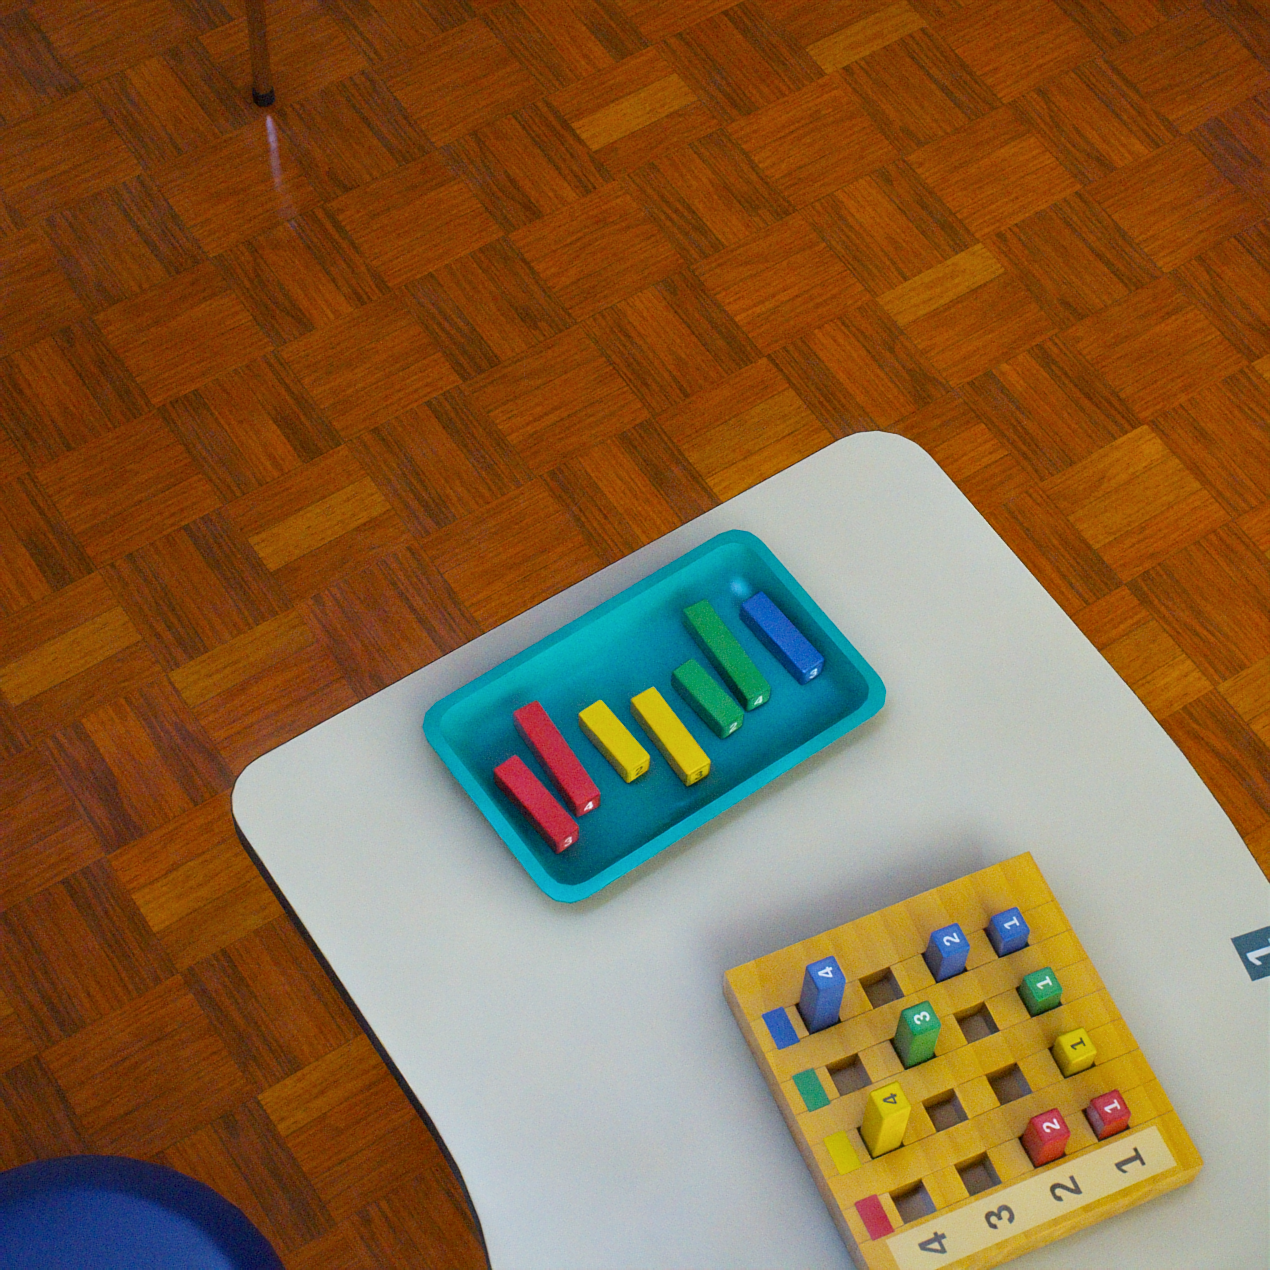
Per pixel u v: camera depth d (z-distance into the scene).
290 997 2.710
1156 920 1.963
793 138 3.291
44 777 2.827
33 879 2.768
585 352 3.121
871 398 3.099
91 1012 2.697
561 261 3.187
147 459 3.031
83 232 3.190
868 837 1.991
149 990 2.710
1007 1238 1.803
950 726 2.039
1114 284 3.191
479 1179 1.852
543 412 3.077
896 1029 1.853
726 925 1.952
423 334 3.128
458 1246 2.586
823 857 1.982
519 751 2.016
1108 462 3.063
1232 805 2.847
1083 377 3.122
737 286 3.175
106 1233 2.051
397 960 1.932
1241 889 1.977
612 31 3.371
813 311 3.160
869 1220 1.806
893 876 1.975
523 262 3.185
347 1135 2.639
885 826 1.996
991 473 3.051
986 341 3.144
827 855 1.982
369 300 3.151
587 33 3.368
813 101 3.322
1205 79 3.356
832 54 3.361
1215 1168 1.869
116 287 3.151
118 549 2.970
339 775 2.005
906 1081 1.857
